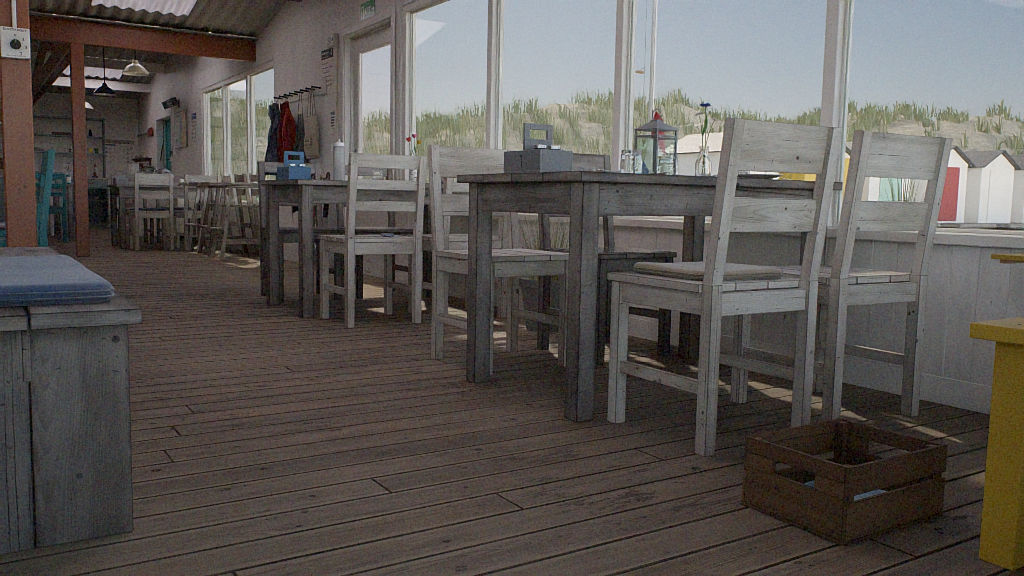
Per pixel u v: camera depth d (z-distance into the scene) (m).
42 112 15.234
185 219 10.132
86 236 8.809
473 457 2.237
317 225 5.846
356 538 1.691
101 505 1.666
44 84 12.459
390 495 1.939
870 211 2.547
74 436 1.629
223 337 4.033
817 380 3.081
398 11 6.446
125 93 15.572
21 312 1.505
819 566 1.605
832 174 2.383
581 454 2.282
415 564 1.577
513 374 3.309
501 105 5.447
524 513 1.845
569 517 1.827
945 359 2.932
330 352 3.700
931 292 2.966
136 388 2.948
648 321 4.196
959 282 2.881
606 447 2.352
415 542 1.678
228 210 8.831
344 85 7.374
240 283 6.483
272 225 5.195
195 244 11.311
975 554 1.674
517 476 2.090
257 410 2.679
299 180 4.594
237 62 10.210
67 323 1.514
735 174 2.188
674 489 2.018
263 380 3.115
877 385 3.148
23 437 1.583
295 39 8.429
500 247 4.832
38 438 1.596
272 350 3.717
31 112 3.820
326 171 7.849
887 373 3.112
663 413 2.745
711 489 2.024
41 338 1.583
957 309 2.890
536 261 3.357
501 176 2.859
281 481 2.020
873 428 2.002
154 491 1.936
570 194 2.592
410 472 2.105
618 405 2.599
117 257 8.815
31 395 1.583
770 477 1.850
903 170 2.580
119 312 1.558
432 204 3.539
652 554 1.643
